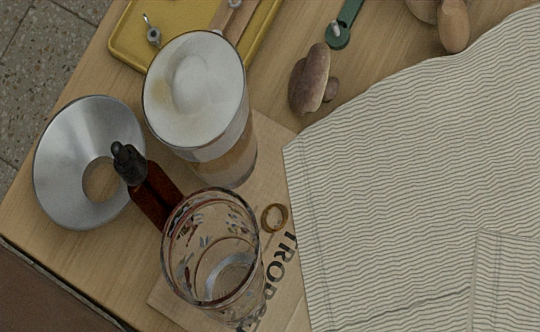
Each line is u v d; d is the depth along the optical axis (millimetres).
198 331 1030
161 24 1137
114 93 1129
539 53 1040
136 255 1071
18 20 2248
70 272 1080
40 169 1075
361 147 1049
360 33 1091
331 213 1033
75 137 1090
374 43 1084
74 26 2215
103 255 1078
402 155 1039
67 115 1086
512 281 979
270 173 1062
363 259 1014
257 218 1051
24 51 2223
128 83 1129
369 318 996
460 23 995
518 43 1043
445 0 997
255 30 1112
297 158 1057
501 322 970
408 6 1074
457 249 997
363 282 1007
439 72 1041
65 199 1074
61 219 1053
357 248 1018
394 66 1073
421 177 1028
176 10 1138
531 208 999
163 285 1051
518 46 1043
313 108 1041
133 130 1068
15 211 1113
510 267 983
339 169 1044
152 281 1059
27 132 2165
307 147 1058
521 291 975
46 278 1084
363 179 1037
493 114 1033
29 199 1113
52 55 2206
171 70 972
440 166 1028
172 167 1091
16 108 2187
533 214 997
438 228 1007
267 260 1037
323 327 1002
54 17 2232
